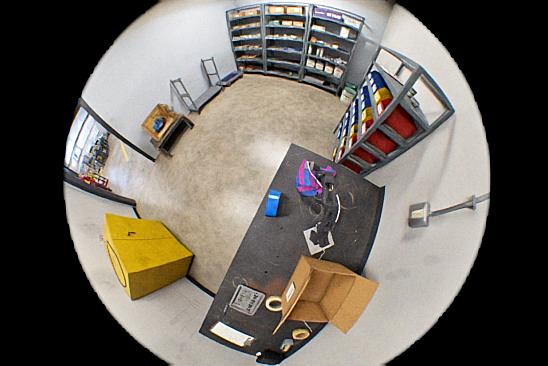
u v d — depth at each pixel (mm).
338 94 2311
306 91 2264
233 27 1151
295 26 1011
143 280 343
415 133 397
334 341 184
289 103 2096
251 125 1902
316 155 746
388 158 644
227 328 351
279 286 505
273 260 557
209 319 369
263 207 646
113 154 1919
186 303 617
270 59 2043
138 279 290
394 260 313
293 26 1021
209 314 390
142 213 1369
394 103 325
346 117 1321
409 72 312
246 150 1750
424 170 312
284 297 432
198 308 654
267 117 1961
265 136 1829
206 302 828
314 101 2146
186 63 1202
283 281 516
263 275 527
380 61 822
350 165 1065
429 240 171
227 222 1434
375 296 267
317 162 731
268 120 1938
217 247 1324
